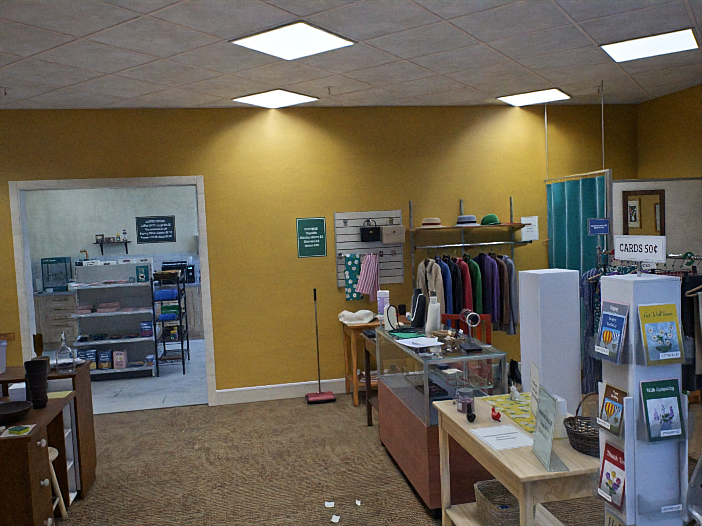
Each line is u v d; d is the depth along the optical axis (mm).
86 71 4402
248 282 6026
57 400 3695
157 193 9971
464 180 6393
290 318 6125
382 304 5927
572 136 6598
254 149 5965
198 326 9627
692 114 5928
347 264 6093
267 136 5982
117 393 6648
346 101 5889
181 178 5834
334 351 6230
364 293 6117
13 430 3081
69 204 9725
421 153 6288
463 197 6401
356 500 3768
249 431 5196
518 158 6494
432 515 3564
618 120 6692
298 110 6025
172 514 3727
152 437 5156
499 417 2941
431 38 3987
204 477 4266
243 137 5939
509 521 2987
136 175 5770
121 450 4878
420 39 3998
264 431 5179
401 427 3992
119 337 7353
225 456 4646
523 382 4853
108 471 4455
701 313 3619
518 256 6557
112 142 5713
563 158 6593
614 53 4523
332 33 3746
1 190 5556
